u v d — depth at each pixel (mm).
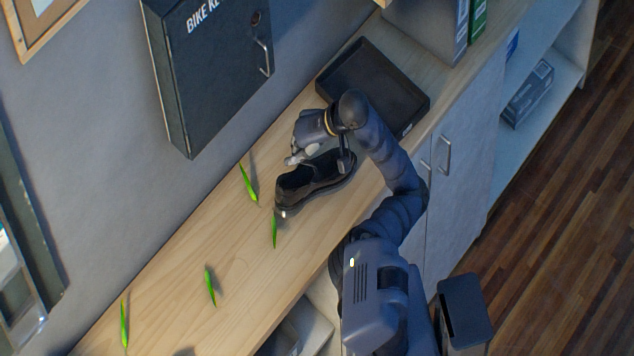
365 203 2456
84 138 2004
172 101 2107
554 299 3313
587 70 3831
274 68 2331
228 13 2082
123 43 1976
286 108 2628
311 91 2652
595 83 3795
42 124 1877
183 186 2392
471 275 1902
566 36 3690
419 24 2666
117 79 2011
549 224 3471
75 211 2082
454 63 2656
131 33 1984
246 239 2421
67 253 2121
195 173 2411
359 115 2117
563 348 3214
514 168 3496
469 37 2694
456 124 2735
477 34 2706
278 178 2405
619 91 3768
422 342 1883
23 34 1712
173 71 2019
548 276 3361
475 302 1871
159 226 2381
